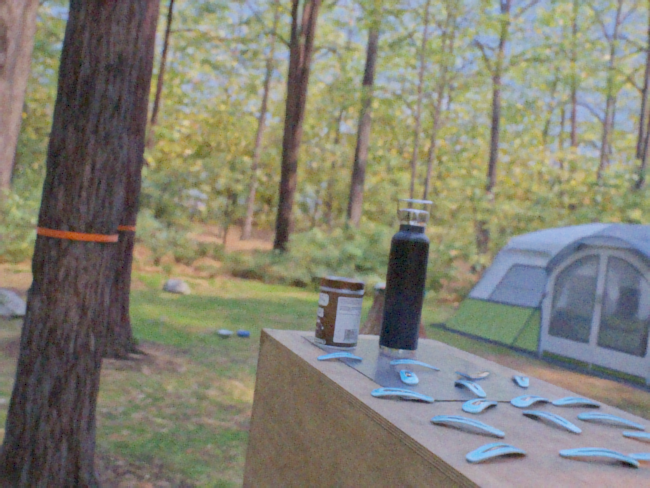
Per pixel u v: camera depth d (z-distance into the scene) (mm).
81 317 2344
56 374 2288
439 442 610
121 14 2352
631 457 623
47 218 2322
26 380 2303
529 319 8950
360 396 761
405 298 1049
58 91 2353
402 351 1050
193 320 8145
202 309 9343
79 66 2313
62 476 2316
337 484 780
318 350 1049
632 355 7274
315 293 14481
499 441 638
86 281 2337
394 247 1064
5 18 8196
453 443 612
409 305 1049
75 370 2335
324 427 844
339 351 1051
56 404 2294
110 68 2336
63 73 2338
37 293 2315
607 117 33751
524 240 9763
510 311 9375
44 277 2295
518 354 8577
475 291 10200
